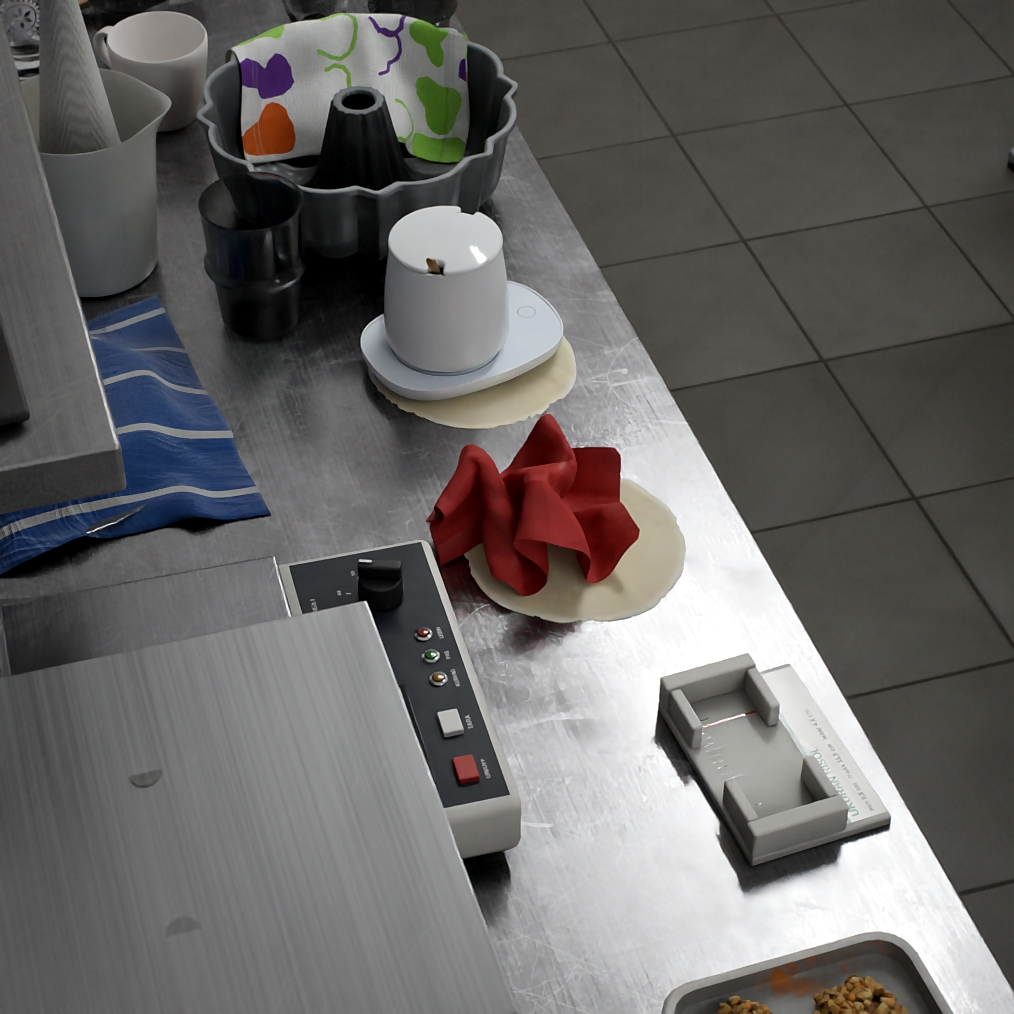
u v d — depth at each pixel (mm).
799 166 3452
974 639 2692
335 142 1803
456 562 1534
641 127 3539
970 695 2624
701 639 1477
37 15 1972
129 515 1558
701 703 1423
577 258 1796
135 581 1417
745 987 1264
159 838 843
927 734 2579
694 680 1409
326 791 860
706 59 3689
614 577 1520
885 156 3473
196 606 1400
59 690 901
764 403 3027
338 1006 786
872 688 2634
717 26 3768
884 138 3508
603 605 1500
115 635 1382
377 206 1718
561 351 1705
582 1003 1265
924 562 2792
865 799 1363
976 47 3707
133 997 790
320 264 1793
